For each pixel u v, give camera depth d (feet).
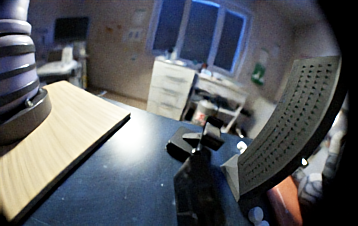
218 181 0.392
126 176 0.372
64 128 0.432
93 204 0.207
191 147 0.539
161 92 3.956
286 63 2.629
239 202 0.250
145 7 3.801
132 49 5.118
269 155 0.214
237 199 0.262
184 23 4.052
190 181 0.255
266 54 3.116
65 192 0.190
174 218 0.226
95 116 0.626
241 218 0.166
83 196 0.217
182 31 4.292
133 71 5.725
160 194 0.324
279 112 0.228
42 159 0.214
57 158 0.267
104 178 0.329
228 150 0.629
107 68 6.023
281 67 2.930
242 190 0.253
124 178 0.360
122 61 5.581
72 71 2.285
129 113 0.773
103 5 3.921
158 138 0.656
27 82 0.255
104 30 4.805
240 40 3.644
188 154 0.499
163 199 0.303
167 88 3.942
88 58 5.955
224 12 3.116
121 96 6.616
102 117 0.639
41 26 2.003
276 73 3.256
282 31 1.888
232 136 0.812
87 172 0.320
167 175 0.419
